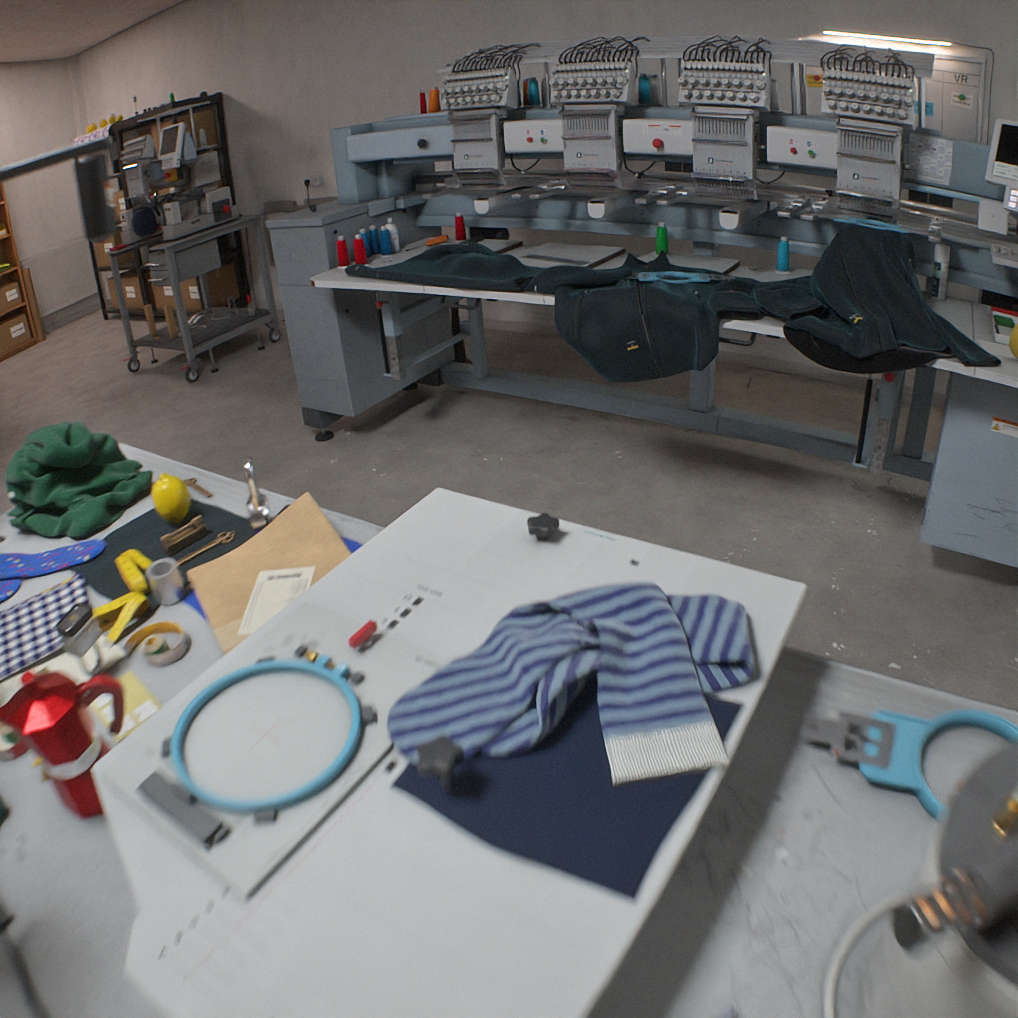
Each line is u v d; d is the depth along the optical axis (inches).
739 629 25.48
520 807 20.79
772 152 77.18
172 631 34.38
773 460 115.26
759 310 77.33
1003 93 94.51
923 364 64.98
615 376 84.10
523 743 22.39
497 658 25.81
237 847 19.47
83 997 18.00
